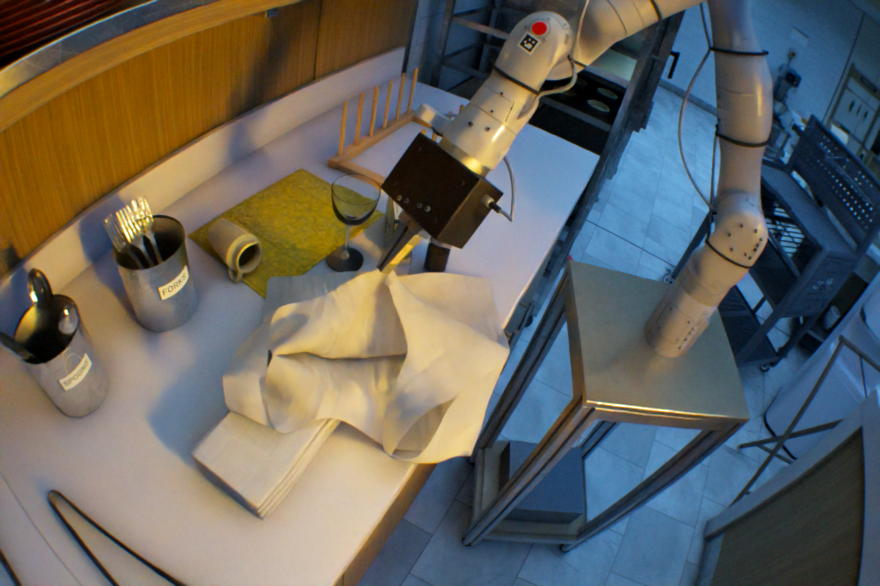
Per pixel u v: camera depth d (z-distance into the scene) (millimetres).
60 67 271
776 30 3912
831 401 1524
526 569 1343
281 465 505
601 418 773
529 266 896
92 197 665
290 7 868
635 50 1568
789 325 2448
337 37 1073
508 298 830
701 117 4800
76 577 371
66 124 541
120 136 663
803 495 1013
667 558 1398
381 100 1273
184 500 495
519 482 977
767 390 2039
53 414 509
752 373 2103
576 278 931
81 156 602
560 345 2019
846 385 1446
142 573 412
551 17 478
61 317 429
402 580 1267
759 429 1858
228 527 487
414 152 586
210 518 489
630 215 2845
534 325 2071
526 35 491
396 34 1300
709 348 866
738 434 1824
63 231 616
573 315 888
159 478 504
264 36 855
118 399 560
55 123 518
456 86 1746
